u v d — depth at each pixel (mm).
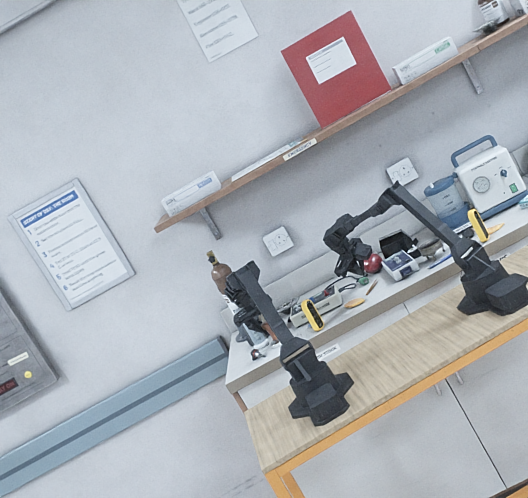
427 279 2770
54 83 3235
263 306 2454
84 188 3314
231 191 3032
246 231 3350
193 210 3045
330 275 3366
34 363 3406
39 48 3210
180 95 3245
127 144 3281
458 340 2320
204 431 3517
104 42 3205
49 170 3300
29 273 3381
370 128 3272
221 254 3368
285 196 3323
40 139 3276
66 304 3394
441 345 2349
